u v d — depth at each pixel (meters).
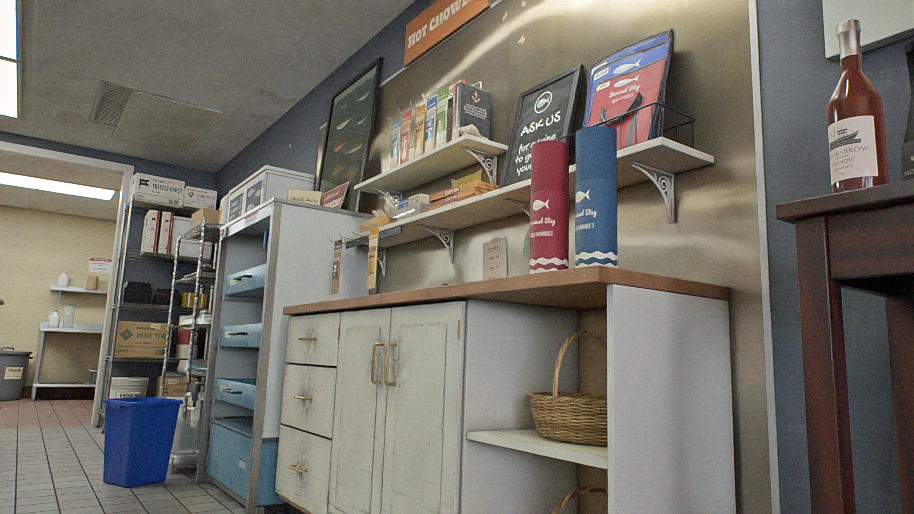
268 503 2.594
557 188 1.436
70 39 3.530
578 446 1.366
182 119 4.683
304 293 2.759
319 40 3.445
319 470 2.206
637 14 1.829
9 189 7.062
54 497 2.810
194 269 5.885
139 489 3.024
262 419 2.579
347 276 2.893
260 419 2.574
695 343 1.367
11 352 7.331
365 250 2.965
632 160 1.549
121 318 5.475
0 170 6.289
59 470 3.410
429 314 1.733
